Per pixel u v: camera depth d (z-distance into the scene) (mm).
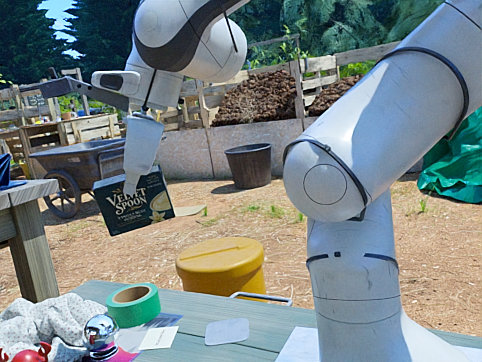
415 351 575
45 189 1282
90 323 855
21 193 1225
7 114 8624
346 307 572
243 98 5504
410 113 489
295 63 4727
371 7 16281
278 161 5091
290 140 4952
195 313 991
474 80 477
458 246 2573
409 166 518
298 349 786
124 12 22058
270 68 6004
